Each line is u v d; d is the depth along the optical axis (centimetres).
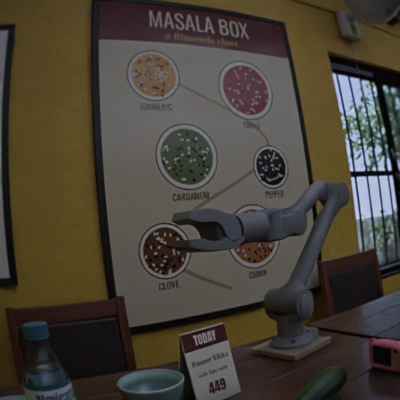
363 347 81.6
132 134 147.6
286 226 90.6
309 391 55.3
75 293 133.7
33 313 117.6
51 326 118.6
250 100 173.2
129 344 127.1
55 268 131.6
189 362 65.0
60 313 121.2
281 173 176.1
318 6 205.9
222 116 165.8
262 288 165.3
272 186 173.1
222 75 168.3
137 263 143.1
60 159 136.5
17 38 131.7
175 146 154.9
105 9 147.2
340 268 172.4
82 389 74.8
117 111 145.8
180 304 148.6
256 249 166.0
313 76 196.1
